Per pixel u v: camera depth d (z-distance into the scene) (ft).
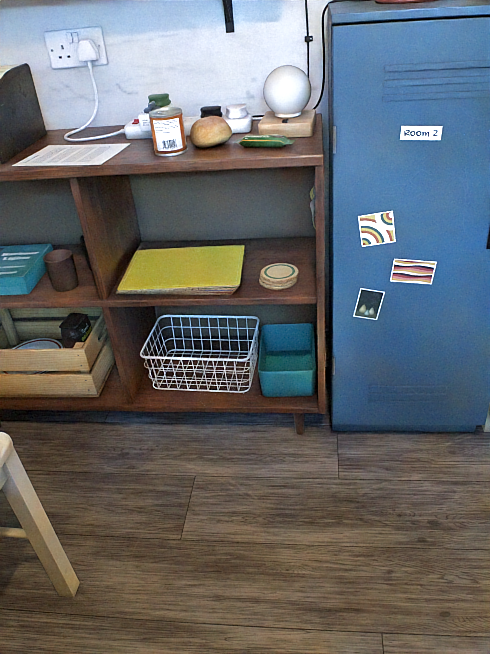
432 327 4.135
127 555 4.127
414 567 3.864
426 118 3.330
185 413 5.405
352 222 3.745
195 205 4.963
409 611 3.603
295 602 3.722
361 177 3.570
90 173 3.709
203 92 4.500
